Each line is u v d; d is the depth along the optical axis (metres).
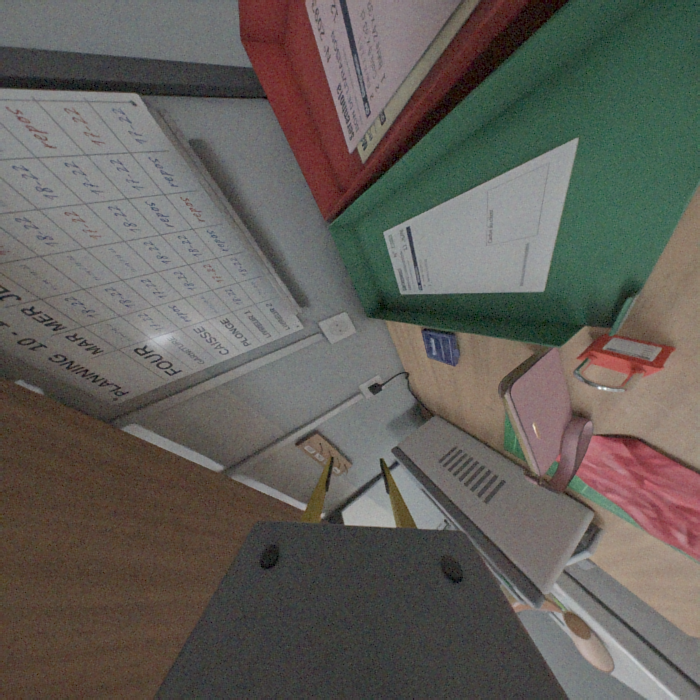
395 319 0.357
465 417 0.490
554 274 0.174
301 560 0.058
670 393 0.167
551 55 0.101
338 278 0.402
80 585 0.172
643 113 0.103
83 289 0.234
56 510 0.189
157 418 0.328
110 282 0.243
